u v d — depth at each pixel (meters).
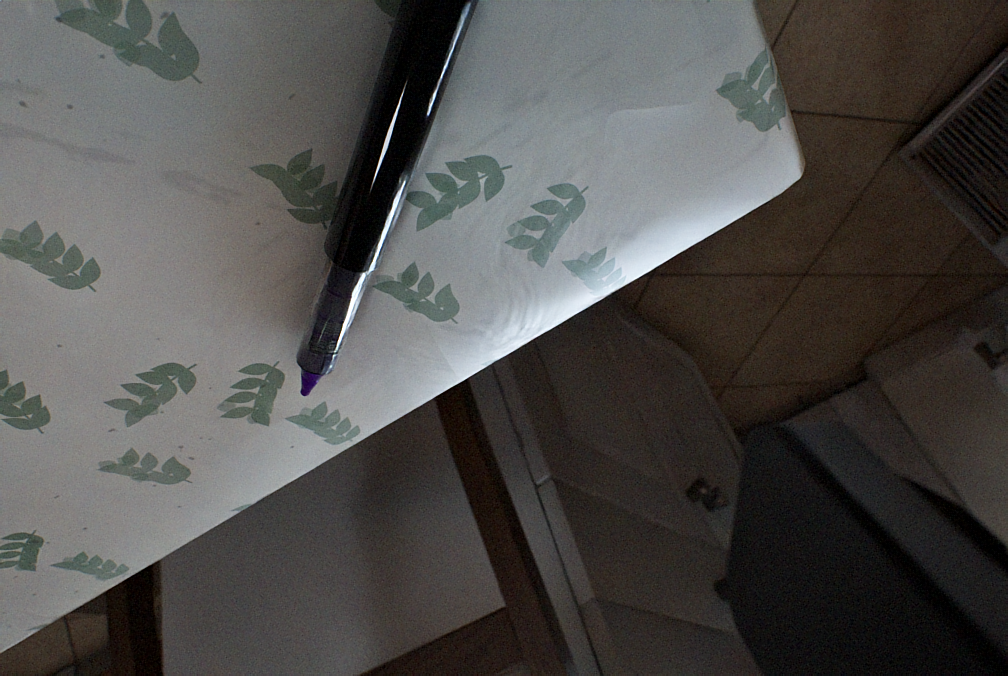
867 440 1.836
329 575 0.936
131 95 0.144
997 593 0.050
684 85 0.176
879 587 0.055
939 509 0.066
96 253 0.167
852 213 1.441
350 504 0.957
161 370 0.197
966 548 0.055
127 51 0.138
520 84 0.164
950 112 1.264
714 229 0.217
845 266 1.556
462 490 0.855
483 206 0.186
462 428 0.672
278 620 0.963
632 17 0.160
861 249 1.529
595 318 1.257
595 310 1.279
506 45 0.157
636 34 0.163
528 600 0.601
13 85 0.137
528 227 0.195
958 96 1.258
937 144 1.274
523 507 0.798
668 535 0.945
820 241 1.476
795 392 1.877
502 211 0.189
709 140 0.190
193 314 0.187
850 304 1.661
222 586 1.054
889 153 1.351
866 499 0.060
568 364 1.026
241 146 0.158
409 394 0.232
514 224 0.193
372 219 0.164
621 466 0.972
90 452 0.213
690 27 0.165
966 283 1.723
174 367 0.198
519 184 0.184
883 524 0.057
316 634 0.915
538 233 0.198
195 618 1.066
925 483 1.759
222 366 0.202
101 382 0.195
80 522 0.234
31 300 0.171
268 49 0.145
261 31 0.142
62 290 0.172
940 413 1.727
